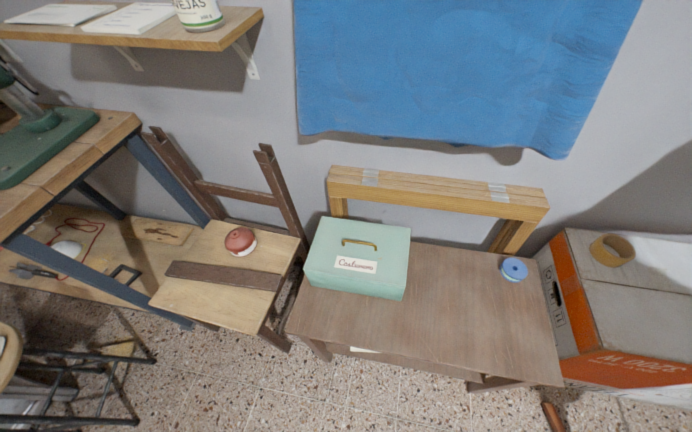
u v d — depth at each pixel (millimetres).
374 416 1082
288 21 578
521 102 515
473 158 779
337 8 451
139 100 835
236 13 540
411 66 499
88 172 799
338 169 886
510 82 486
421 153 799
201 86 752
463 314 725
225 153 960
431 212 1015
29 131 757
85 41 498
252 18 538
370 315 729
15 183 666
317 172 952
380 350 676
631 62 525
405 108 569
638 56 515
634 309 715
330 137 814
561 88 482
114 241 1364
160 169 1028
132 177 1206
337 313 734
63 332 1307
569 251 838
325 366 1194
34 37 511
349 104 591
